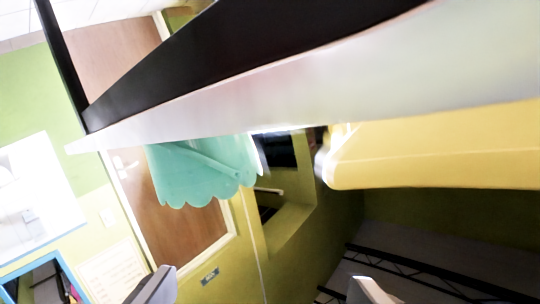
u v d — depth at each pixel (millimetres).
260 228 2206
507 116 538
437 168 610
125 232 1566
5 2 879
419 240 3131
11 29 1122
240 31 112
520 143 546
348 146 771
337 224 3223
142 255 1625
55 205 1355
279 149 5446
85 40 1498
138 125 155
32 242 1292
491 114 544
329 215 3030
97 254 1480
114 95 282
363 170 747
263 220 3334
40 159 1313
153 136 144
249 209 2115
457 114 564
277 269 2409
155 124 136
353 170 774
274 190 3338
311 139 2663
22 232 1267
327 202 2968
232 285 2059
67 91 450
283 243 2456
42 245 1315
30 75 1277
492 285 2361
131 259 1584
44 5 406
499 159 557
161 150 339
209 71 144
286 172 3069
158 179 368
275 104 68
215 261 1941
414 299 2515
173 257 1843
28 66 1269
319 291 3081
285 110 66
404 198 3307
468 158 576
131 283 1587
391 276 2807
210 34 129
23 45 1240
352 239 3685
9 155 1234
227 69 131
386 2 61
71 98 444
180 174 331
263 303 2327
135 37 1662
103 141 236
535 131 534
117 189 1558
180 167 329
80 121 456
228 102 84
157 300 98
